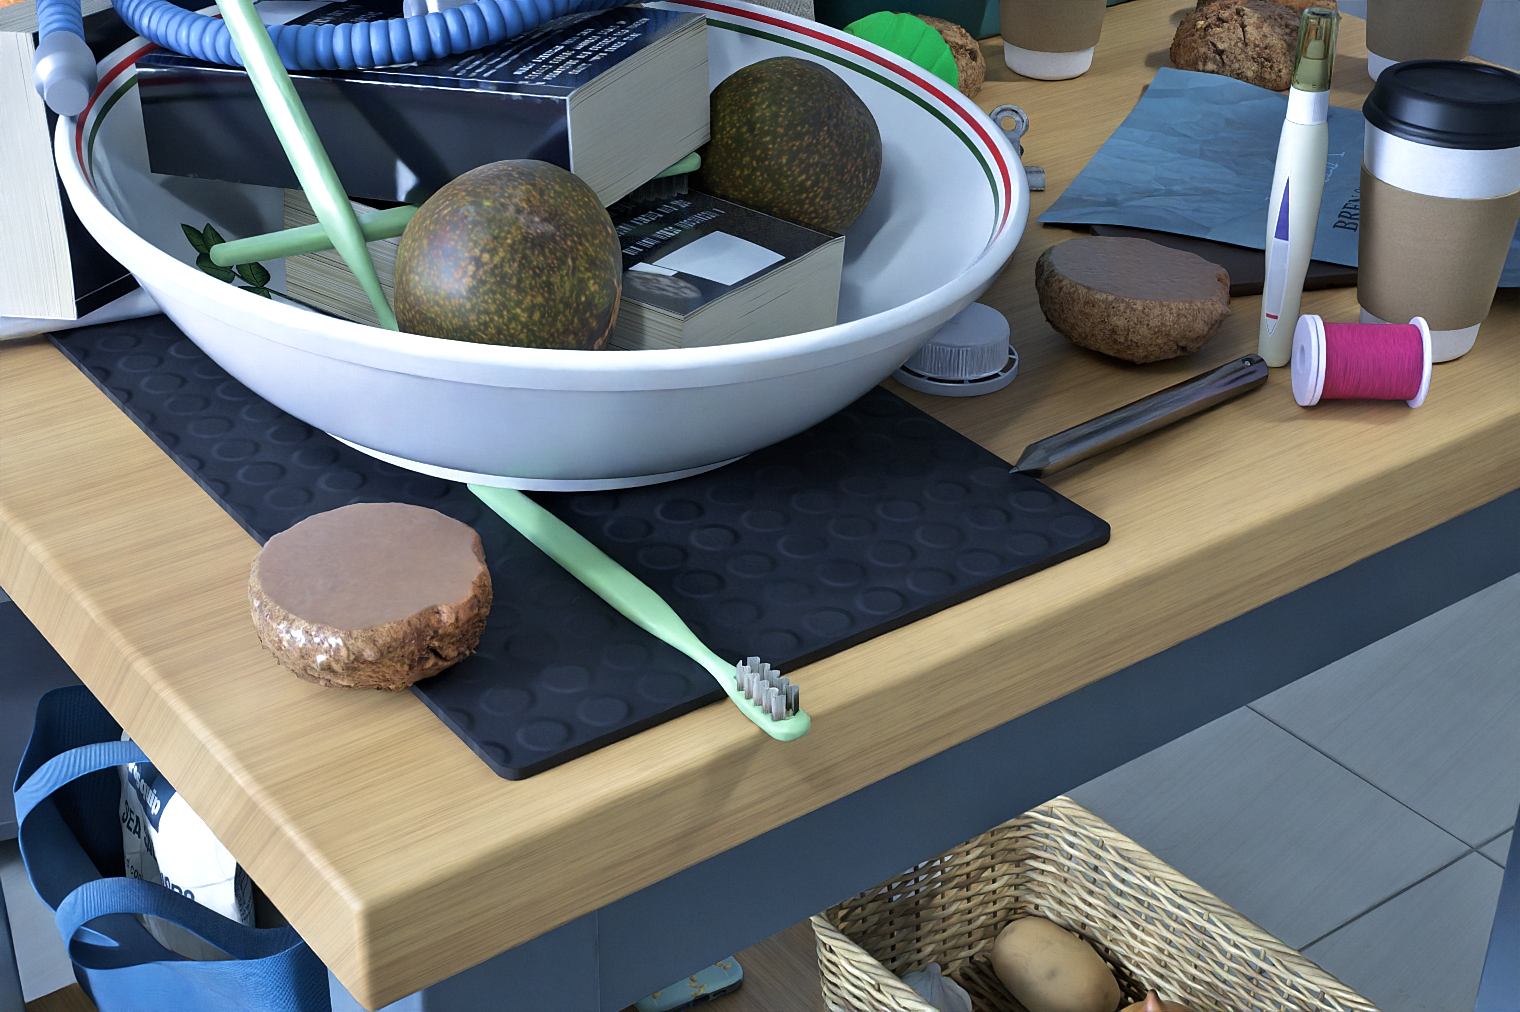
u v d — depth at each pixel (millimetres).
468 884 626
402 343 674
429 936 625
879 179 901
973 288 747
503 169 714
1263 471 815
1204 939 1441
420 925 621
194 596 734
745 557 751
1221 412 854
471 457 731
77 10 812
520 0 781
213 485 787
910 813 810
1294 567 811
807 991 1528
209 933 1192
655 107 801
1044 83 1161
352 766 658
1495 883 2028
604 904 664
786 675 700
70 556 754
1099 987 1465
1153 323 851
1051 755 847
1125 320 853
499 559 748
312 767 657
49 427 831
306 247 761
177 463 807
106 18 854
